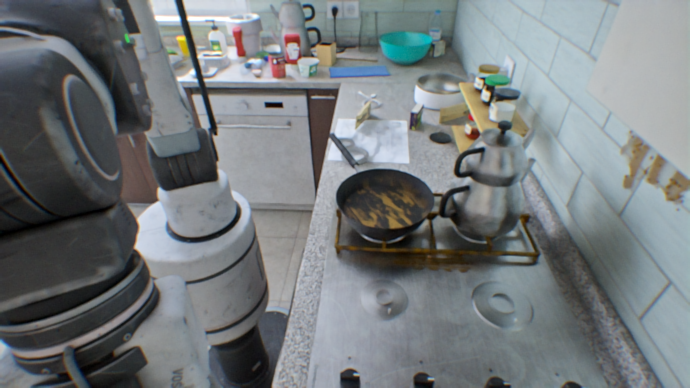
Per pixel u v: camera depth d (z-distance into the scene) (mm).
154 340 179
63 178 138
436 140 1278
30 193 137
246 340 1182
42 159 132
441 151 1234
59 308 157
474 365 645
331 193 1057
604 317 681
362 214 897
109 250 161
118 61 207
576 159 826
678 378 545
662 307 577
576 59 838
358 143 1284
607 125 721
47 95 132
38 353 159
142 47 601
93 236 160
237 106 1895
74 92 148
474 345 674
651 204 604
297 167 2112
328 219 967
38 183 136
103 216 163
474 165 775
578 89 826
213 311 933
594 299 712
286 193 2237
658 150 169
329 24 2172
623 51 195
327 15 2135
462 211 825
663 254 577
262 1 2119
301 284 799
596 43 765
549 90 961
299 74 1848
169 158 758
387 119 1431
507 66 1241
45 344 156
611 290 696
